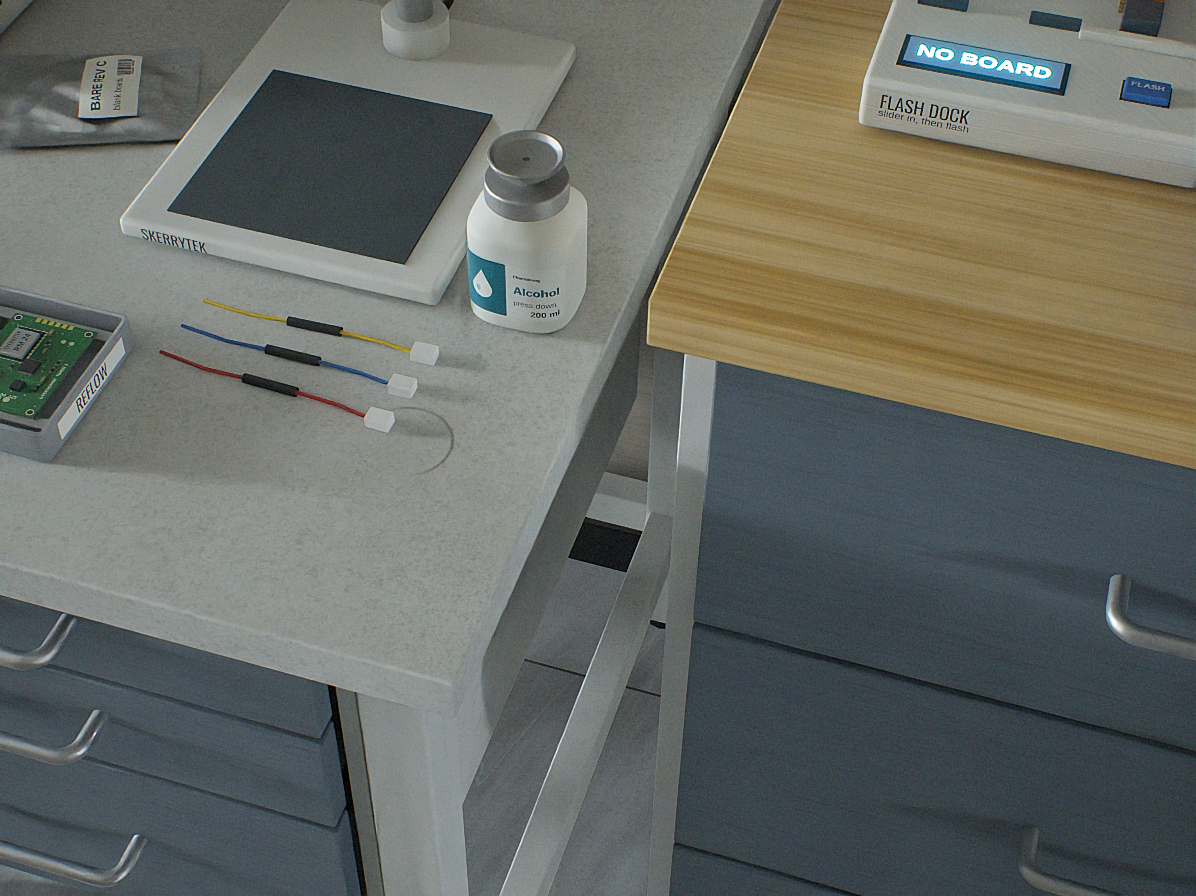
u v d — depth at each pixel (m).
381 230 1.044
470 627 0.871
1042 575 0.906
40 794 1.114
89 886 1.190
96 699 1.006
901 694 1.009
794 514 0.930
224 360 0.996
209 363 0.994
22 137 1.124
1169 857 1.039
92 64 1.164
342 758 1.044
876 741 1.047
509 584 0.913
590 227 1.079
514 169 0.955
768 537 0.949
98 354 0.966
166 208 1.057
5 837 1.175
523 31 1.219
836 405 0.866
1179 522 0.851
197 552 0.901
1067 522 0.874
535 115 1.128
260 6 1.235
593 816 1.674
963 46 0.908
